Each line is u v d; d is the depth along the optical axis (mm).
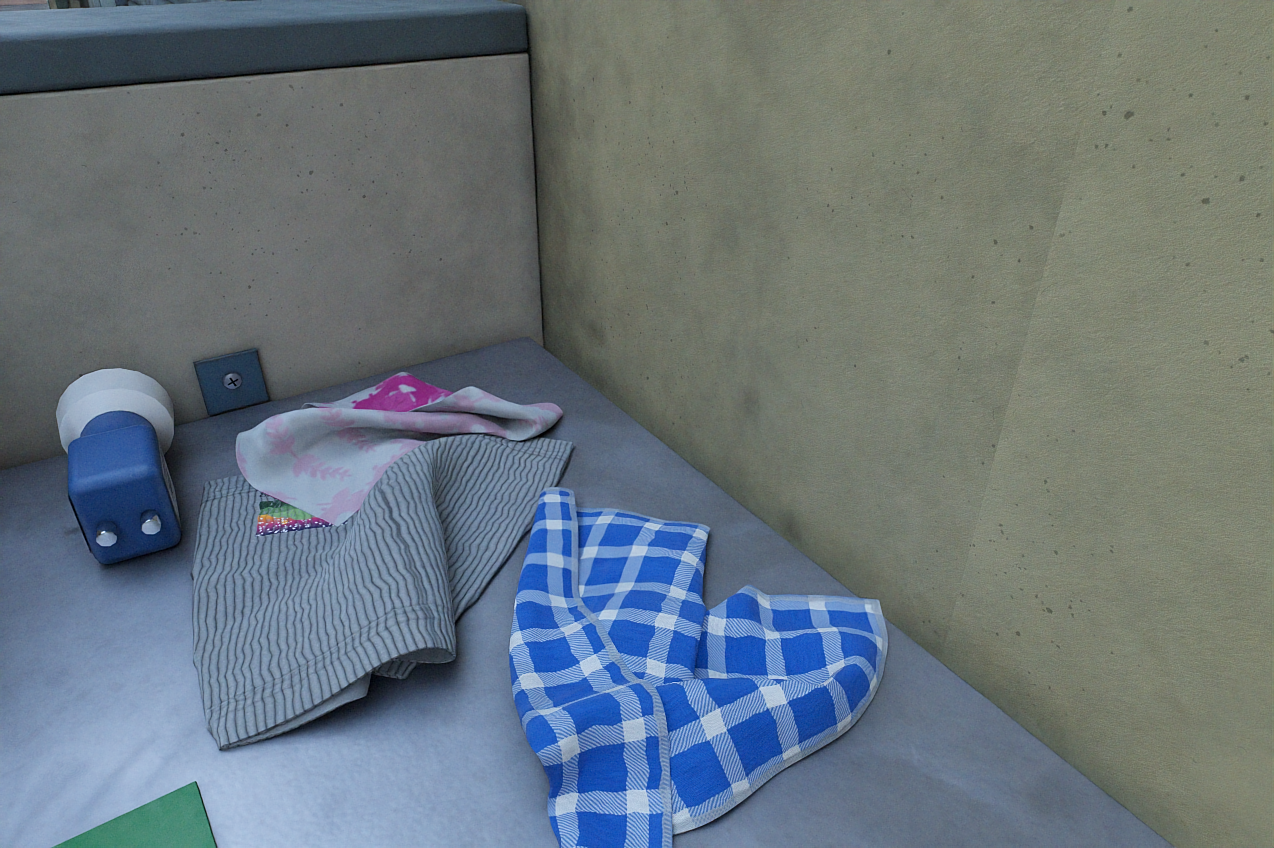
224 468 532
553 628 399
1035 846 322
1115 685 346
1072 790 342
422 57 564
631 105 518
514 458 533
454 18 563
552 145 615
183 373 569
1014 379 346
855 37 366
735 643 400
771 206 439
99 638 409
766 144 429
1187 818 336
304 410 507
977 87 325
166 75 491
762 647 399
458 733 363
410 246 616
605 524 474
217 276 554
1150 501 313
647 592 415
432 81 574
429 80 573
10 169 471
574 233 624
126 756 352
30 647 403
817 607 428
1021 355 341
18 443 533
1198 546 302
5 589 437
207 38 494
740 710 342
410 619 380
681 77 471
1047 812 334
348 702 364
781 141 420
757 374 488
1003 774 348
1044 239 319
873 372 411
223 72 506
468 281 654
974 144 332
